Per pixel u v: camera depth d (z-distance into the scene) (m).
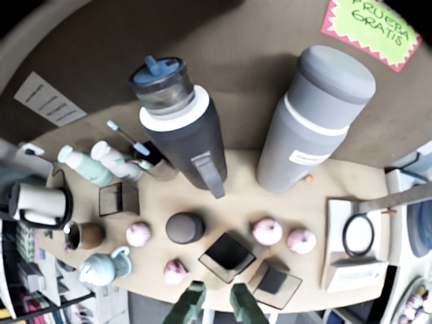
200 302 0.139
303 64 0.080
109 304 0.909
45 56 0.067
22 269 0.429
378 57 0.058
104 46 0.100
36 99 0.145
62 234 0.433
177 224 0.311
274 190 0.340
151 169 0.320
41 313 0.354
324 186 0.353
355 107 0.082
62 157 0.276
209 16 0.079
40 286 0.480
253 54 0.130
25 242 0.455
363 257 0.283
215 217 0.375
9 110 0.126
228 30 0.098
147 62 0.091
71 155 0.295
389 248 0.287
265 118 0.261
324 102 0.093
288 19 0.067
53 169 0.498
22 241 0.460
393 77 0.070
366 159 0.309
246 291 0.148
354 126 0.211
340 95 0.077
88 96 0.192
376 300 0.684
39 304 0.525
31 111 0.171
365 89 0.061
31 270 0.484
